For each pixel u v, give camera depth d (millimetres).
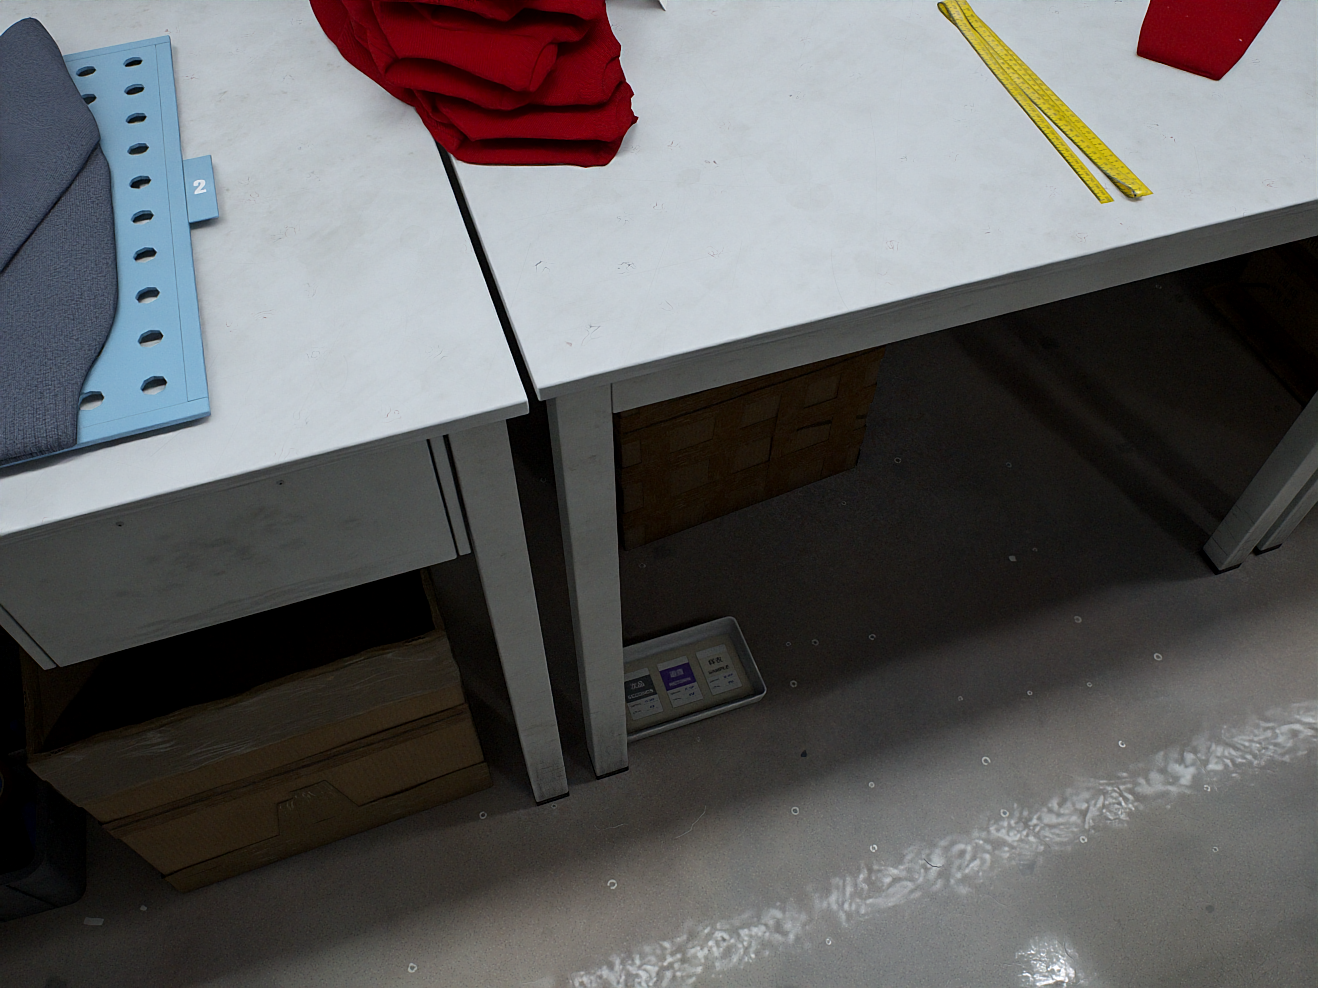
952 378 2095
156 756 1190
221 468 817
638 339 900
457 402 858
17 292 904
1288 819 1564
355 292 934
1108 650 1736
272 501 878
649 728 1649
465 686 1695
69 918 1474
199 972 1434
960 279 947
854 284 942
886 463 1967
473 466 929
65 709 1258
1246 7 1219
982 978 1434
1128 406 2054
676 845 1544
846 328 968
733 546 1857
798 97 1114
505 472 950
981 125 1086
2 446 800
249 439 834
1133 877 1515
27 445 801
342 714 1266
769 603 1788
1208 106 1113
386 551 982
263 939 1461
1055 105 1108
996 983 1430
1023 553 1849
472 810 1574
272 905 1489
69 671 1309
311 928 1471
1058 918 1481
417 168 1040
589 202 1008
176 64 1153
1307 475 1613
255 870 1518
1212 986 1424
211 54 1165
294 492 879
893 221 994
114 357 871
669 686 1688
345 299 929
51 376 846
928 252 968
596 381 885
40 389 837
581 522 1067
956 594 1799
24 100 1054
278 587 970
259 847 1462
